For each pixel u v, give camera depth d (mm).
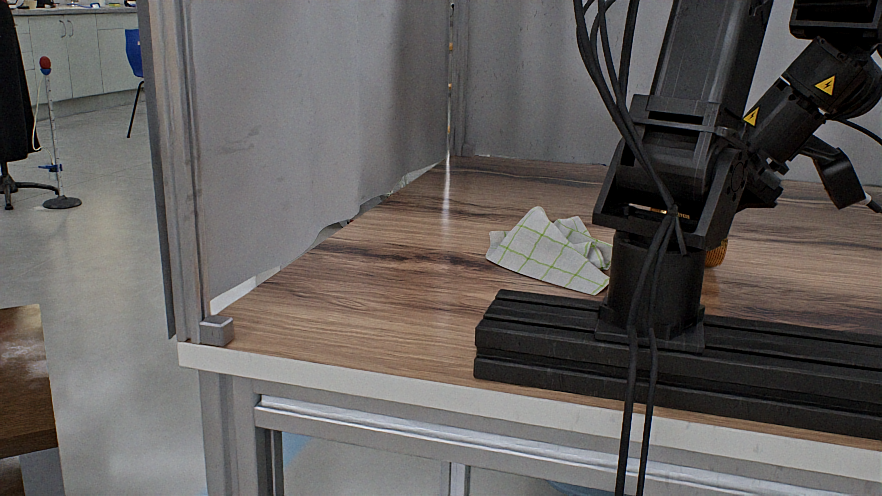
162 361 2551
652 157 522
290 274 765
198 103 647
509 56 1290
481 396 555
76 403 2284
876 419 495
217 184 685
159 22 543
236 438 640
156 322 2843
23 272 3298
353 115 929
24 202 4338
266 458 675
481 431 575
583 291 736
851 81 705
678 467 551
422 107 1200
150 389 2373
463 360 596
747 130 543
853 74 701
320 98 865
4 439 1283
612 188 561
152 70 568
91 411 2243
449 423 580
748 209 1040
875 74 730
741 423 517
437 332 643
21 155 4304
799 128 726
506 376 559
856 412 500
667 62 529
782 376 504
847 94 716
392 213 981
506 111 1319
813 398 510
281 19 729
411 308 690
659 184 503
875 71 731
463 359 597
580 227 839
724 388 524
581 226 841
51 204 4237
